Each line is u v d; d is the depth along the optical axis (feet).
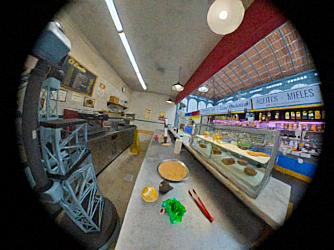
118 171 3.745
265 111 4.956
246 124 9.366
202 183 1.388
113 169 3.733
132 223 0.369
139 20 1.410
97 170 2.547
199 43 2.430
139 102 10.872
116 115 7.269
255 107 6.177
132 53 3.407
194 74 4.918
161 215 0.589
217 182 1.346
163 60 4.157
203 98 45.897
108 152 3.908
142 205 0.713
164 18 1.408
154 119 11.281
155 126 11.287
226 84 28.359
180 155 3.127
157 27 1.828
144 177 1.460
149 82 7.755
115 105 6.762
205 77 3.562
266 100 4.525
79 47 1.259
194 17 1.231
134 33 2.025
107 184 2.374
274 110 3.774
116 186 2.520
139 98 10.870
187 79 6.244
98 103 4.189
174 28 1.854
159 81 7.363
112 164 4.198
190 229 0.359
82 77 2.209
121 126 6.895
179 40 2.484
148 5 0.848
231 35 1.249
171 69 5.111
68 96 1.684
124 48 2.888
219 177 1.069
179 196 1.018
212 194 0.990
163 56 3.773
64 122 0.480
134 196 0.853
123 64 4.429
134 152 7.034
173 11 1.106
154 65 4.756
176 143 3.290
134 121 10.708
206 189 1.167
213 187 1.196
